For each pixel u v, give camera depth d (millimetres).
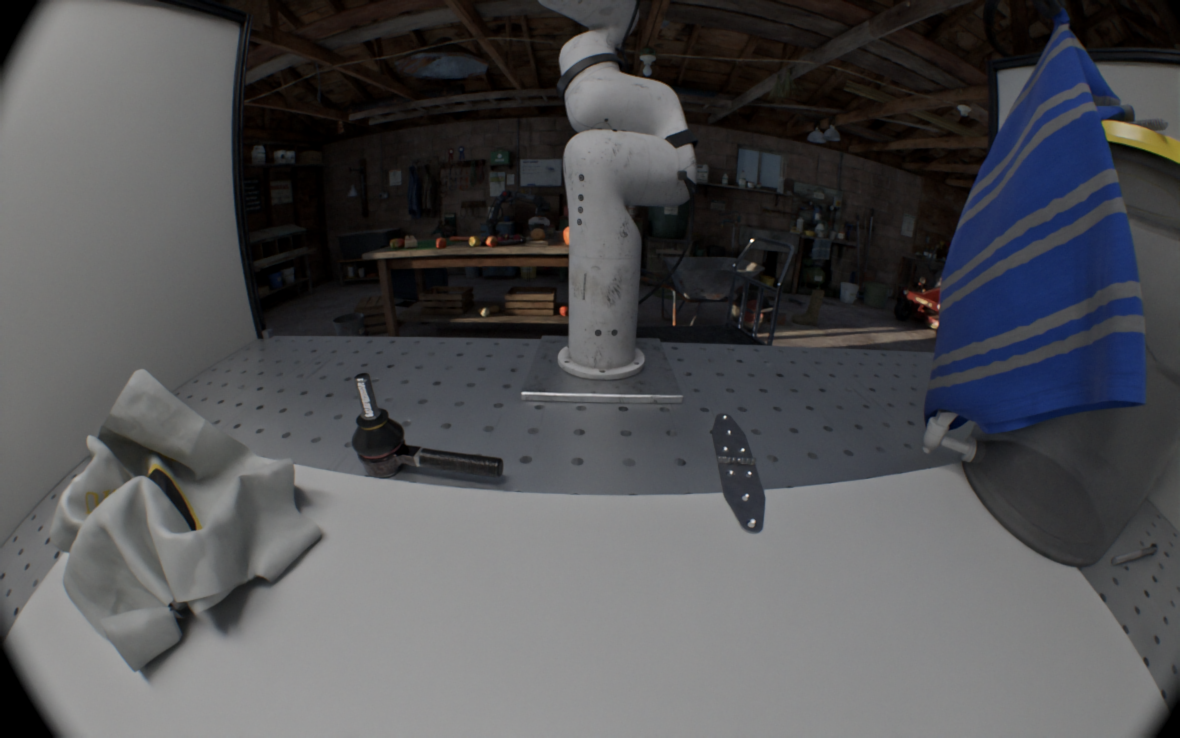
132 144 223
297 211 4300
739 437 397
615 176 405
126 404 159
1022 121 170
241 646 129
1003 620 143
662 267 4894
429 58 2721
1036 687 80
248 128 2982
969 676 118
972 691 107
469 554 247
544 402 459
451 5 1485
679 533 276
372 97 3961
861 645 169
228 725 77
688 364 577
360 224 5068
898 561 226
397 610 194
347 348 588
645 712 149
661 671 173
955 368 283
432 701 143
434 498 296
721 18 1809
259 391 427
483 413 428
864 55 1795
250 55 1392
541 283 4943
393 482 307
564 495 313
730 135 4705
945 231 5082
